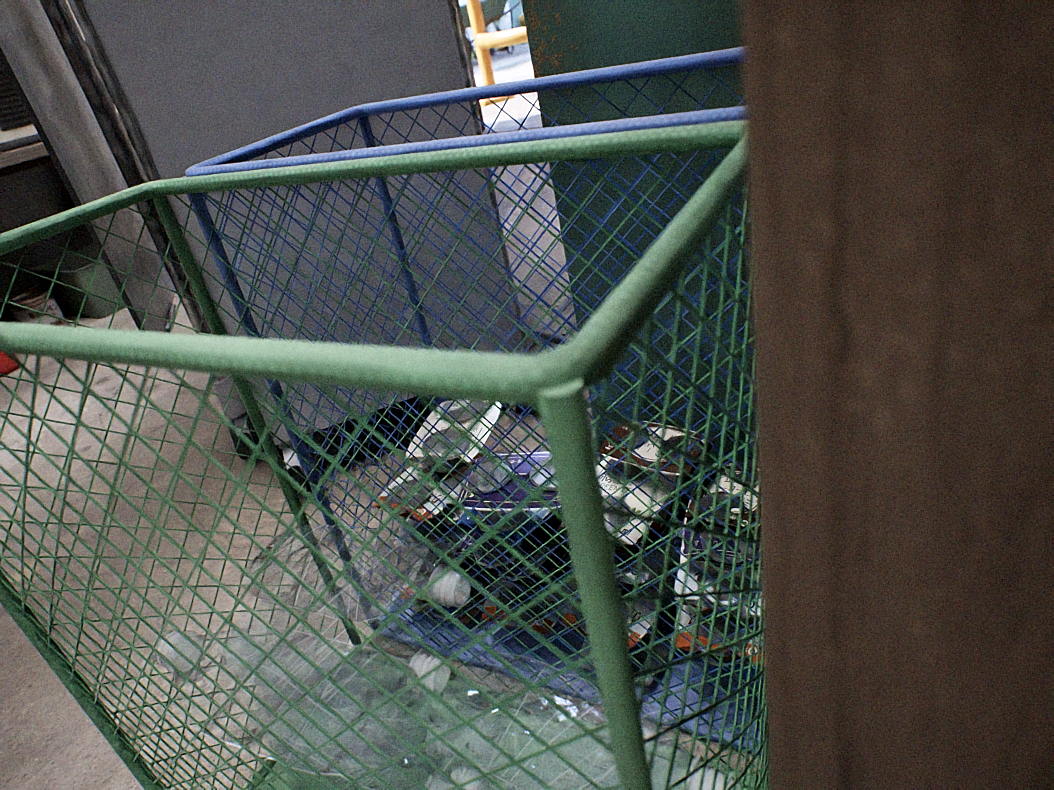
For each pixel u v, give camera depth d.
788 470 0.116
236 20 0.836
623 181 0.675
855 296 0.096
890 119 0.084
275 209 0.934
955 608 0.115
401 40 0.904
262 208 0.928
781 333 0.104
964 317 0.092
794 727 0.148
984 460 0.100
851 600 0.124
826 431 0.109
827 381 0.105
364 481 1.103
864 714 0.137
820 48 0.084
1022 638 0.112
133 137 0.844
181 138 0.865
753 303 0.108
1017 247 0.085
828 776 0.151
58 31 0.904
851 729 0.140
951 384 0.097
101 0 0.787
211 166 0.550
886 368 0.100
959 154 0.083
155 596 0.960
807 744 0.149
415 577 0.821
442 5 0.904
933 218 0.087
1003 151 0.081
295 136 0.660
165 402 1.509
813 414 0.109
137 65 0.821
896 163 0.086
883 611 0.122
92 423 1.488
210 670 0.825
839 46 0.083
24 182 2.296
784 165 0.092
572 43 0.630
